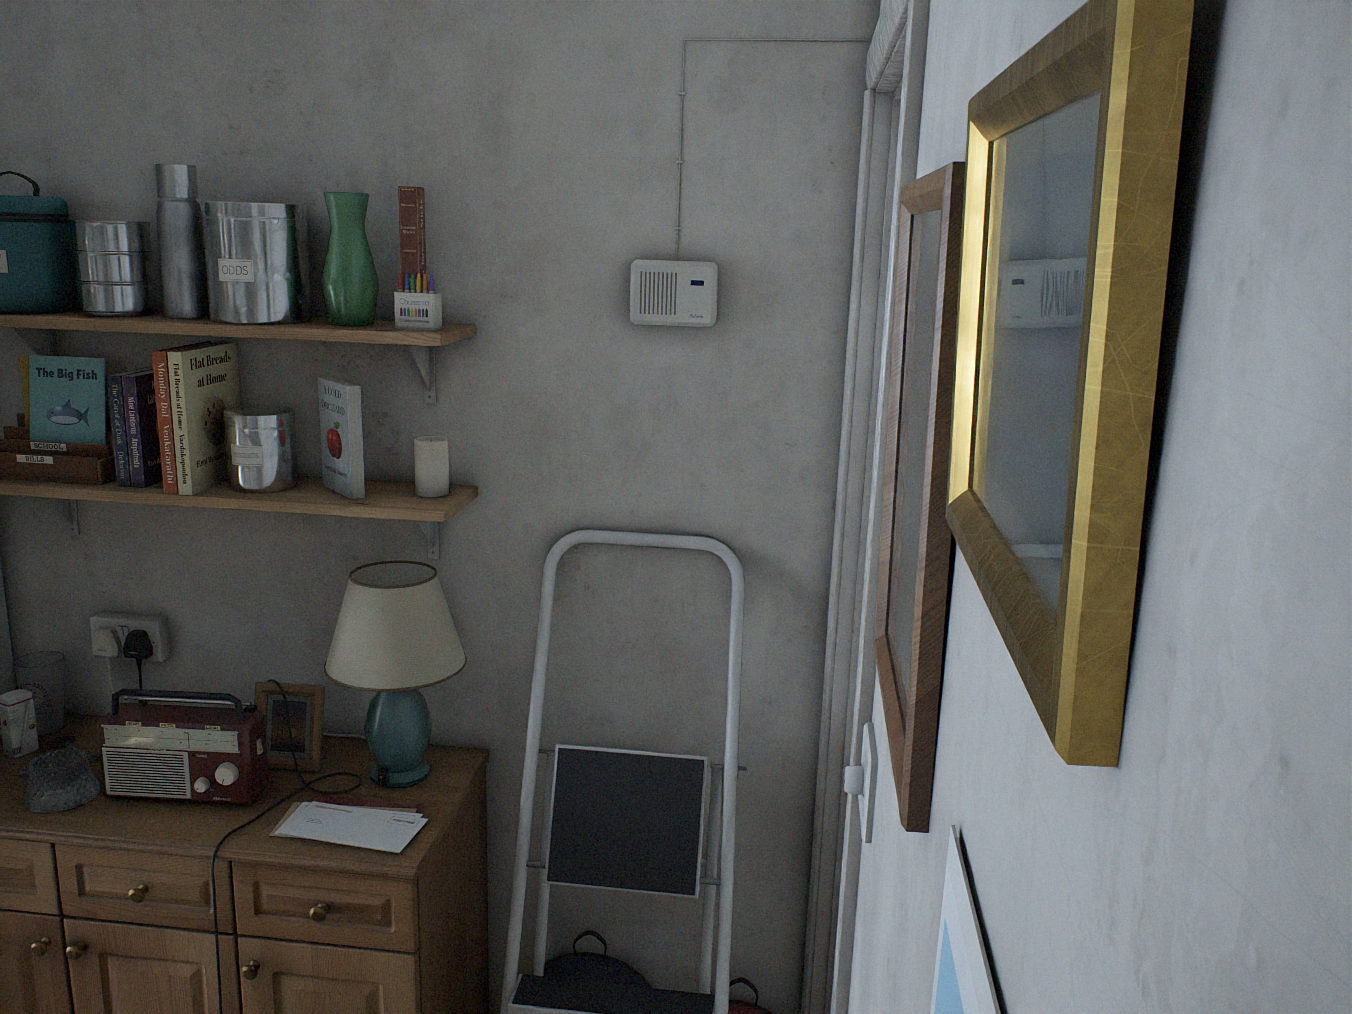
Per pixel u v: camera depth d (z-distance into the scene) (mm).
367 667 1913
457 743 2224
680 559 2073
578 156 1918
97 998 1941
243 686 2253
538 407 2035
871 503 1078
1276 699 205
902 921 760
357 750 2175
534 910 2296
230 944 1878
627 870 2001
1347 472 184
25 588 2260
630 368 1997
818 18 1818
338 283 1873
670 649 2119
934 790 643
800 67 1840
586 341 1995
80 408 2057
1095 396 277
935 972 564
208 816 1921
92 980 1932
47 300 1956
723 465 2019
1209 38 261
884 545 908
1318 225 199
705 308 1913
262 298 1869
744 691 2121
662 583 2088
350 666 1923
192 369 1926
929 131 895
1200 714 242
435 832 1892
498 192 1950
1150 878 267
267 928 1861
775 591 2065
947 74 793
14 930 1927
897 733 746
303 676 2230
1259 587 215
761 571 2059
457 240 1979
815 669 2092
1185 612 254
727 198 1905
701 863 2062
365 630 1917
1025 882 399
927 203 687
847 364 1909
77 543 2220
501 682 2179
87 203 2047
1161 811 262
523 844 2030
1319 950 183
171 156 2006
